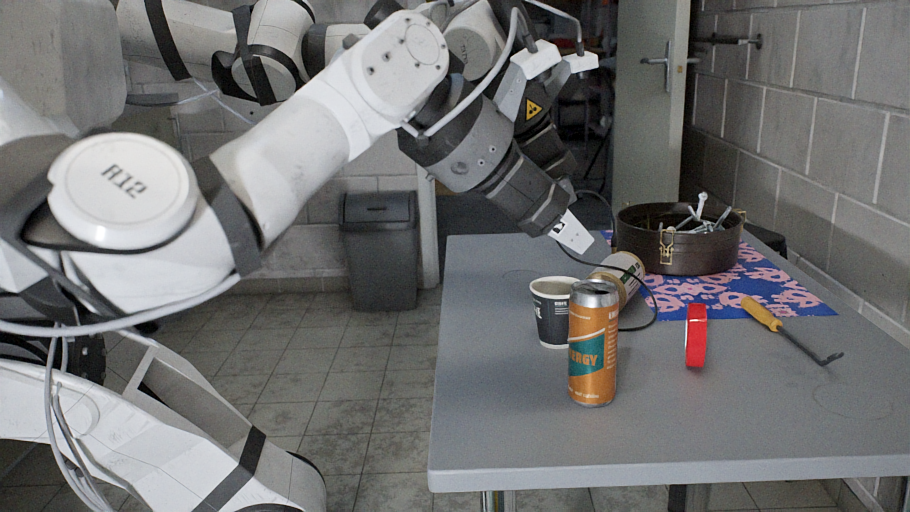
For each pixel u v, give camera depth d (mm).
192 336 2790
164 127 2879
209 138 2992
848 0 1607
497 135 626
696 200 2737
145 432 755
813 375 829
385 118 536
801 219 1871
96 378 810
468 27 784
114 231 387
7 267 414
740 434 716
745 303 998
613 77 7090
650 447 699
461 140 611
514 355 901
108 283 427
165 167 418
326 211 3103
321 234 3136
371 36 538
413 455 1973
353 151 545
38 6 594
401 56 551
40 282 448
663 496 1773
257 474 841
